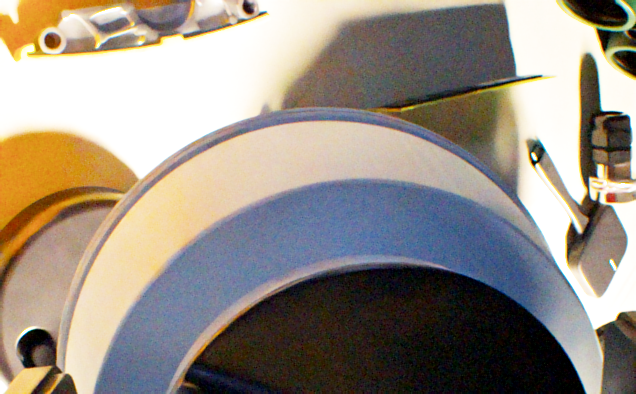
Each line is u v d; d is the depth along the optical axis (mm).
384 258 94
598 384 107
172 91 283
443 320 89
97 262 137
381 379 91
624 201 438
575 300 104
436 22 340
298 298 88
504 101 388
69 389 107
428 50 344
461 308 89
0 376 273
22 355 278
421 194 99
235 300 101
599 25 383
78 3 248
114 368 107
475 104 376
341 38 315
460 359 91
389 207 99
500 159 404
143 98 278
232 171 116
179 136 293
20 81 249
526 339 90
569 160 442
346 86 327
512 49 376
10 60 244
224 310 102
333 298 88
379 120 136
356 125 130
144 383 106
